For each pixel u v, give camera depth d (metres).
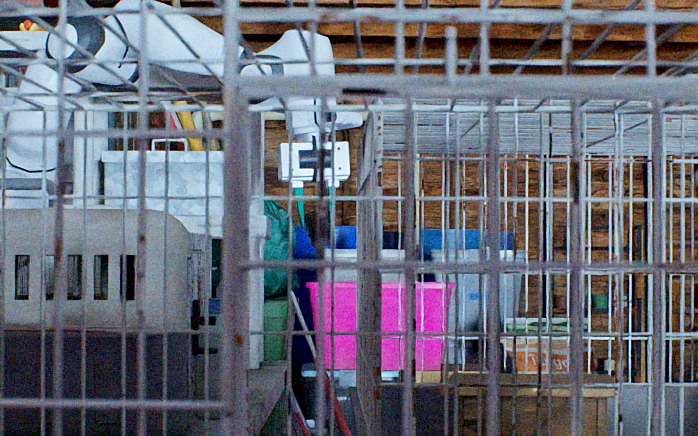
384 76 0.545
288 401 1.095
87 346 2.119
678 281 12.119
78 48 0.787
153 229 2.141
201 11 0.658
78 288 2.426
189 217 3.622
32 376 2.118
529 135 1.707
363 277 1.655
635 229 12.339
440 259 9.361
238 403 0.535
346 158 3.003
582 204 1.094
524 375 1.893
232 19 0.545
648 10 0.544
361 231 1.752
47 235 2.130
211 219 3.623
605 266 0.533
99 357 2.121
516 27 9.968
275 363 3.852
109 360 2.120
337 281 9.343
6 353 2.113
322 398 0.536
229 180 0.545
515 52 11.155
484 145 1.852
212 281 4.414
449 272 1.216
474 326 9.381
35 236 2.129
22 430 2.125
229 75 0.545
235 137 0.538
